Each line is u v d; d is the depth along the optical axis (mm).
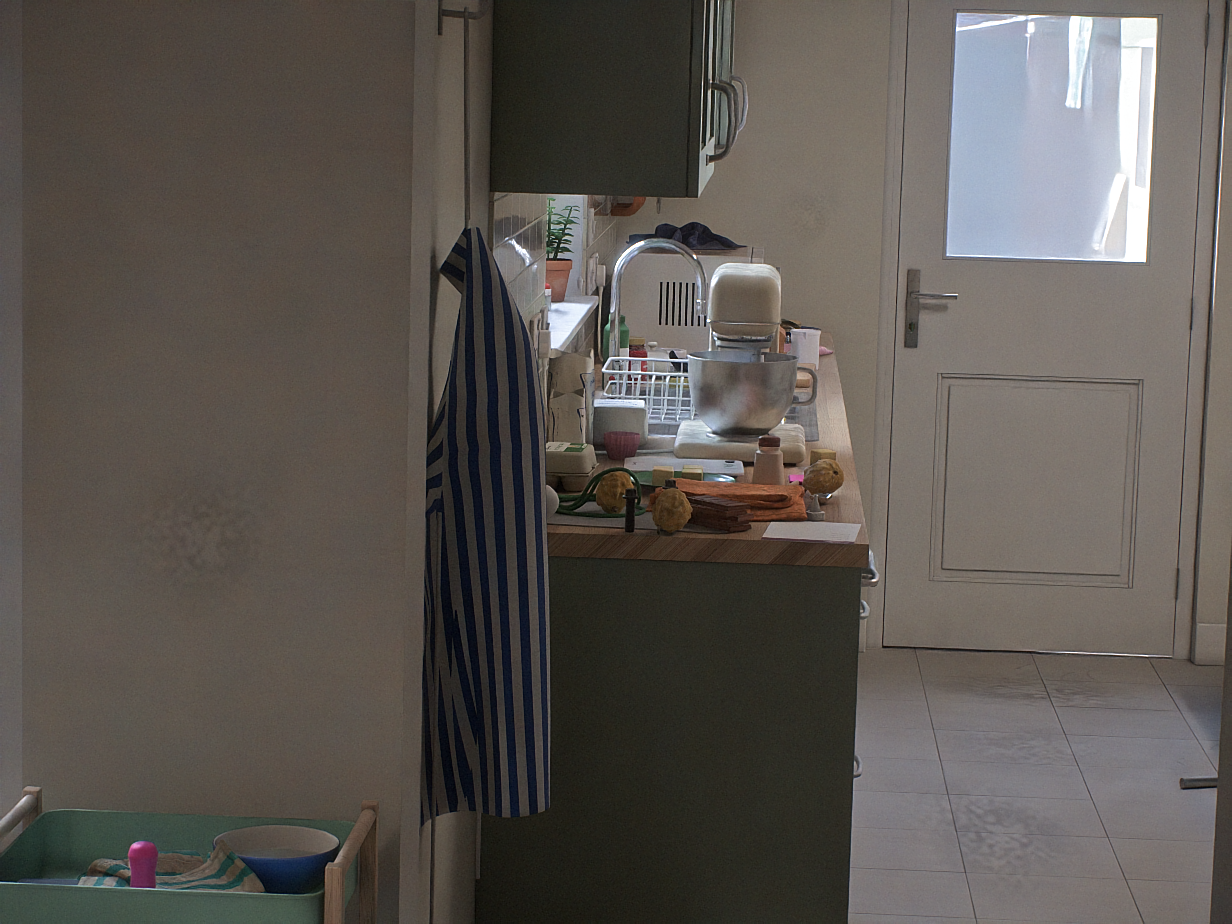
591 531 4759
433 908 3974
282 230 3538
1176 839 6483
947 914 5864
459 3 4151
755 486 5068
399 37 3499
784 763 4771
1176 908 5950
